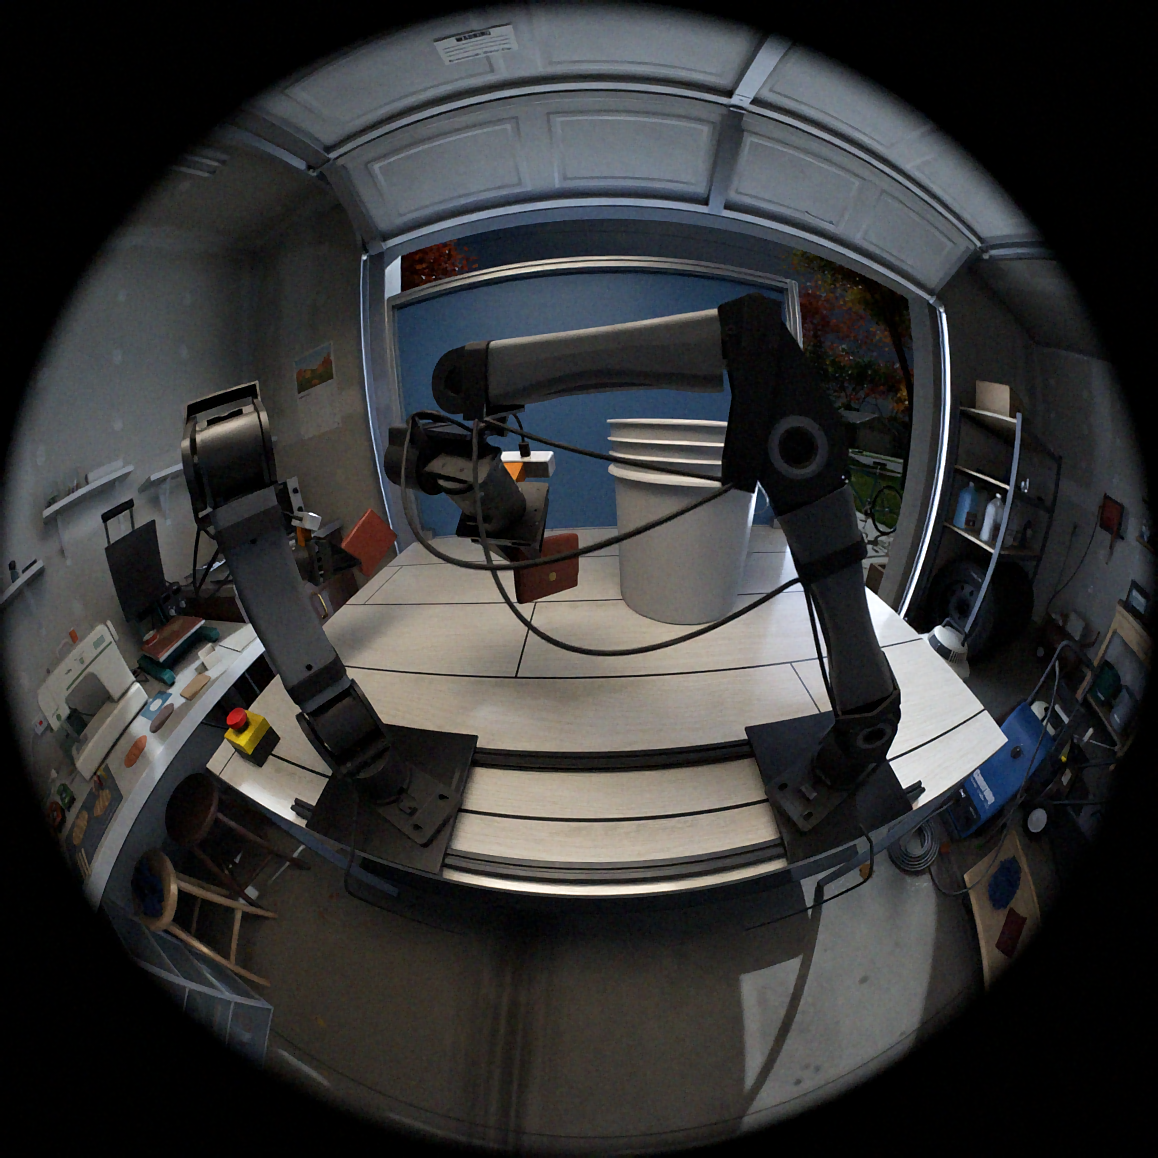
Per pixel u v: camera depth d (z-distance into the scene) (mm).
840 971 257
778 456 160
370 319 963
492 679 522
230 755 313
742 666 503
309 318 913
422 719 444
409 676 529
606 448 1030
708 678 489
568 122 348
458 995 378
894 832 375
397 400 925
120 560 341
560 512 1139
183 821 316
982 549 1251
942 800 278
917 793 206
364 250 756
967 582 1077
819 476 154
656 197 671
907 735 299
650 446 487
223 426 137
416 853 242
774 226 660
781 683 455
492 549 425
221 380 820
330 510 1378
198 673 525
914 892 349
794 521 182
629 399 951
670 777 347
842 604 187
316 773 333
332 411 1147
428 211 666
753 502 536
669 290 765
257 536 179
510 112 284
